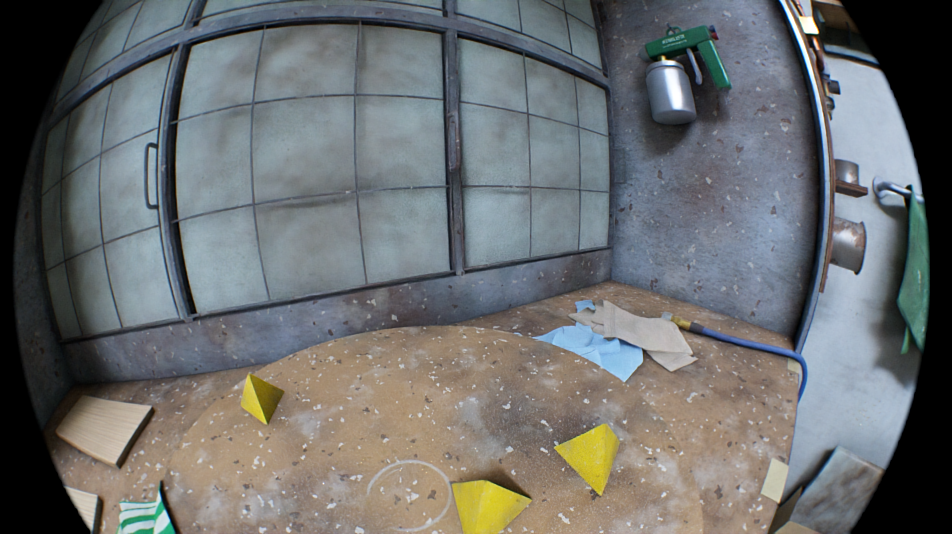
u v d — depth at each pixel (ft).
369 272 1.498
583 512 0.429
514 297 2.011
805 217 0.867
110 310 0.637
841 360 0.733
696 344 1.265
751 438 0.548
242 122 0.955
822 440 0.703
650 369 1.135
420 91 1.378
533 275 2.055
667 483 0.436
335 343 1.228
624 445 0.596
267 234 1.174
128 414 0.476
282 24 0.875
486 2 1.370
